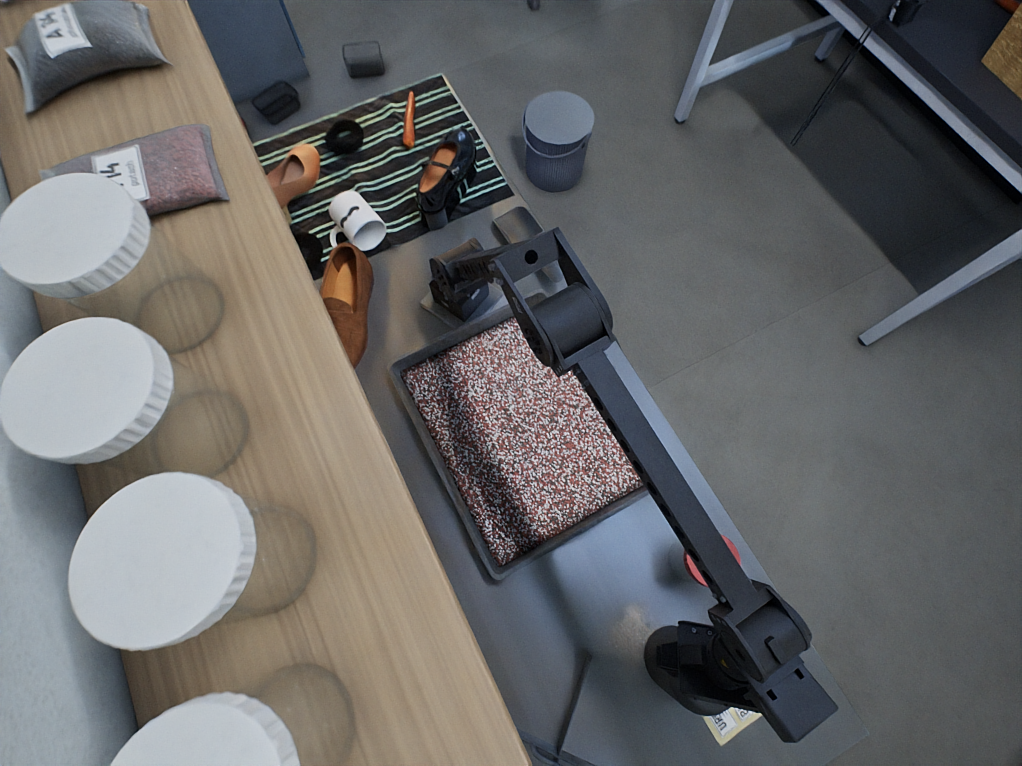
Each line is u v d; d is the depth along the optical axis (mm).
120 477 378
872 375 1880
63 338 288
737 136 2254
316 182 1159
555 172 2041
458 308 982
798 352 1911
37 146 481
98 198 319
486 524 895
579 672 833
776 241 2073
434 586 353
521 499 911
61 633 313
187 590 244
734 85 2354
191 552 250
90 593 243
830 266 2034
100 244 308
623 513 916
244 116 2293
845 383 1870
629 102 2320
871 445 1793
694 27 2479
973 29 1342
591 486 916
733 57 2109
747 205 2132
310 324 420
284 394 400
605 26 2482
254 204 459
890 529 1699
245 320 421
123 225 313
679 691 686
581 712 814
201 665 337
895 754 1489
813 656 840
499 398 973
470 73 2379
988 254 1393
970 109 1272
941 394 1856
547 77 2371
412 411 938
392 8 2523
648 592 873
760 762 792
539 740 793
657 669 758
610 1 2540
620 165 2201
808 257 2048
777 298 1987
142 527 253
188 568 247
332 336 416
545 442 945
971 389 1862
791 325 1948
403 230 1116
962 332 1938
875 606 1621
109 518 255
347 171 1166
